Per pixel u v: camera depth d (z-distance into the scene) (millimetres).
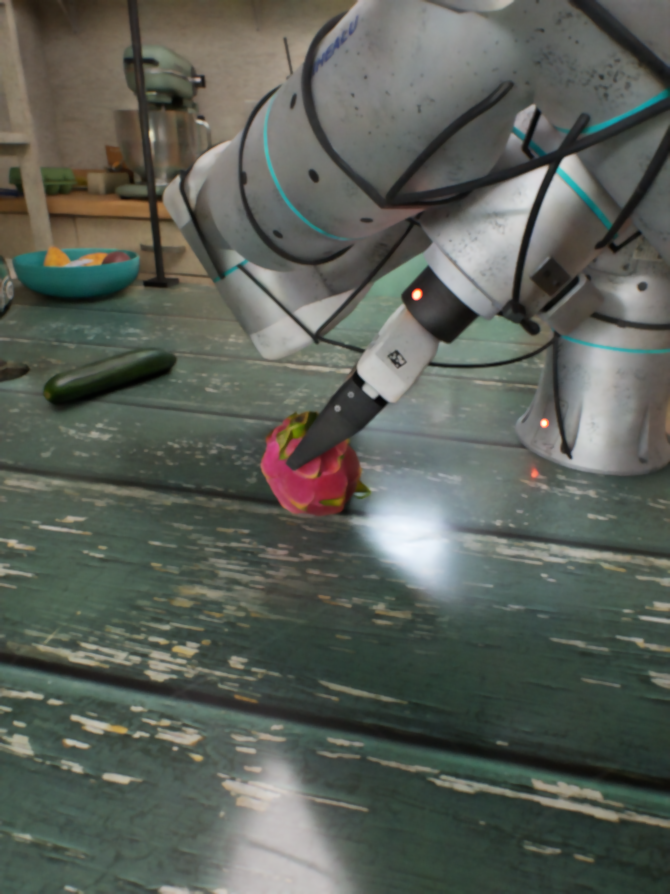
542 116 314
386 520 492
